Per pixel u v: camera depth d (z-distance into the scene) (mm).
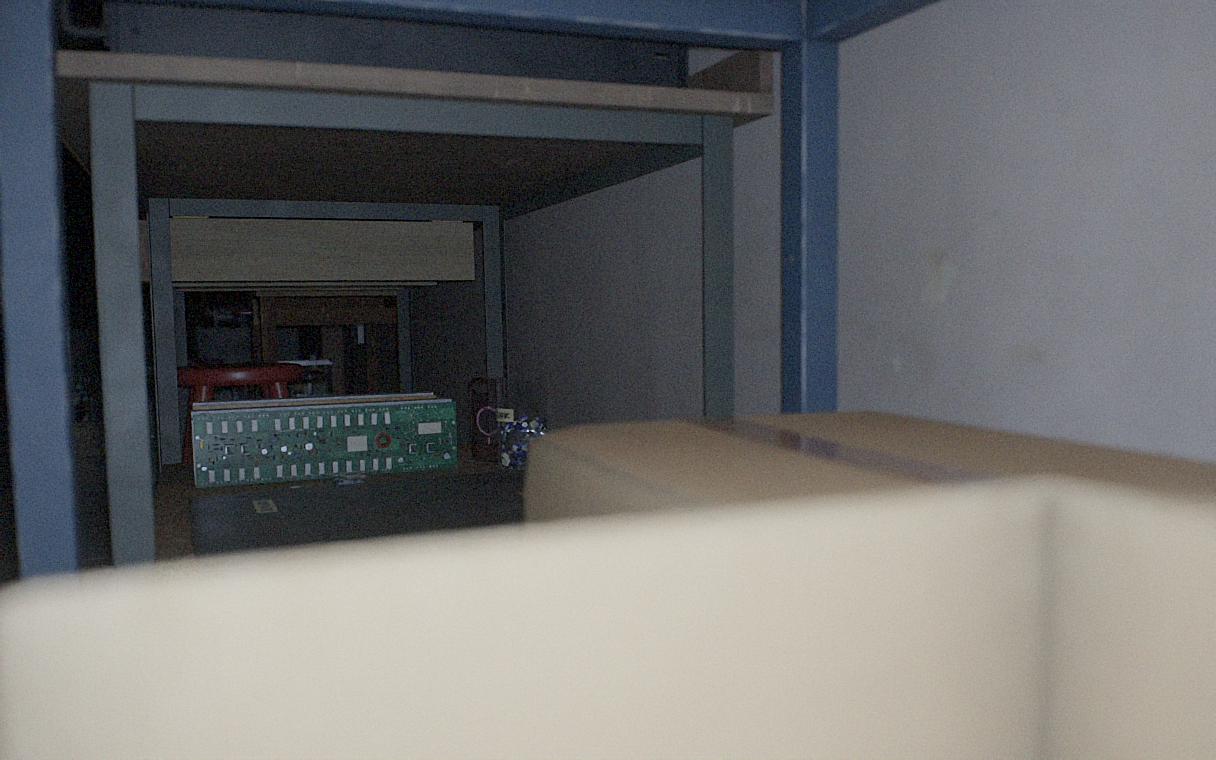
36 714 222
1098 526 313
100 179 936
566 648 269
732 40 954
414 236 2073
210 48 969
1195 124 672
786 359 1011
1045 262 803
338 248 2021
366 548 1121
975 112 868
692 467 602
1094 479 538
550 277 1958
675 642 281
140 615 229
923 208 936
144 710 230
